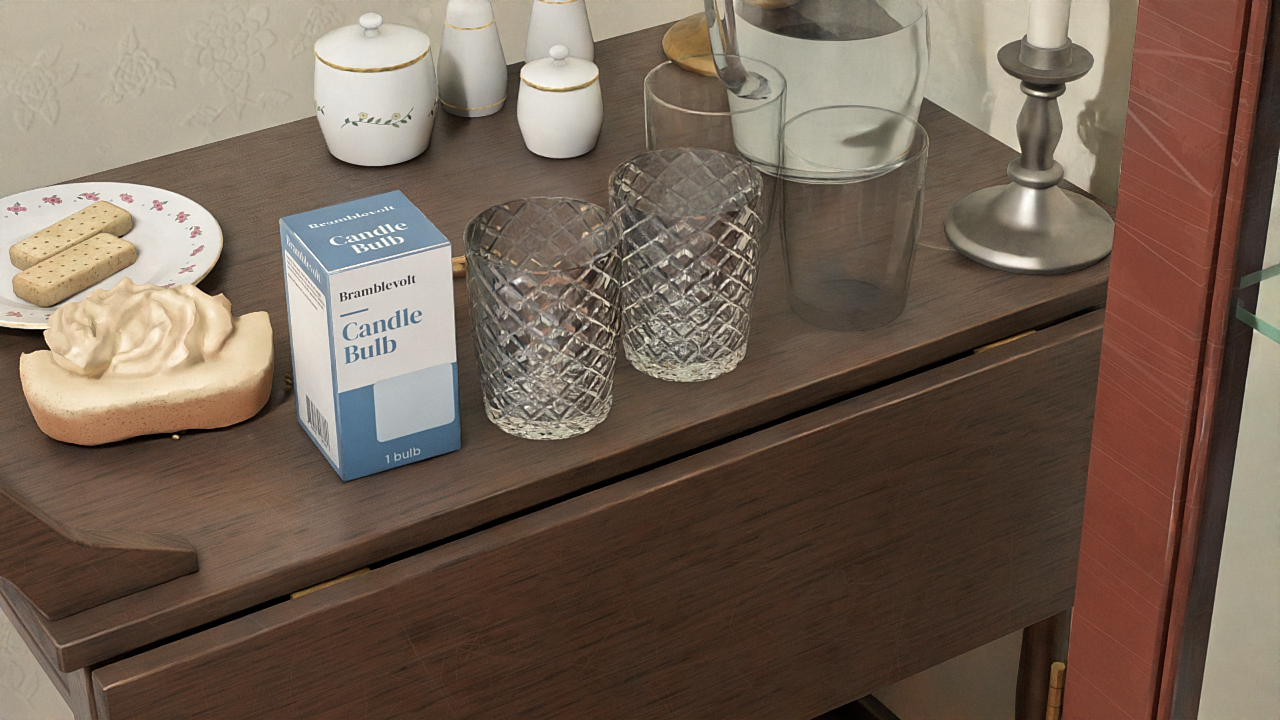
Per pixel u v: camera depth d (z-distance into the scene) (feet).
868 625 4.400
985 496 4.417
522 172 4.789
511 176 4.775
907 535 4.348
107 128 5.185
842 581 4.308
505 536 3.847
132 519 3.800
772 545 4.168
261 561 3.705
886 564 4.352
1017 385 4.329
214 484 3.880
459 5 4.910
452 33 4.928
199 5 5.174
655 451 4.002
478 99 4.971
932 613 4.483
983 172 4.779
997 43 5.007
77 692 3.776
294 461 3.934
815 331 4.270
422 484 3.877
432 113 4.810
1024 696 5.092
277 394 4.105
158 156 5.281
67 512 3.817
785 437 4.082
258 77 5.328
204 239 4.474
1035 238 4.458
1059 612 4.694
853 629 4.382
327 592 3.725
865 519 4.268
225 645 3.621
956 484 4.359
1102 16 4.709
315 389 3.891
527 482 3.883
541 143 4.813
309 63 5.382
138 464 3.929
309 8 5.321
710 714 4.274
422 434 3.908
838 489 4.196
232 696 3.669
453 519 3.830
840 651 4.389
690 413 4.049
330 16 5.358
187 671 3.601
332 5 5.348
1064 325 4.386
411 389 3.857
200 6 5.176
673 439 4.012
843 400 4.352
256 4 5.246
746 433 4.170
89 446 3.975
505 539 3.840
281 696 3.721
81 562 3.558
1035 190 4.482
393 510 3.817
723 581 4.141
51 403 3.908
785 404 4.118
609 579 3.992
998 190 4.617
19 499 3.473
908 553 4.371
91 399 3.902
